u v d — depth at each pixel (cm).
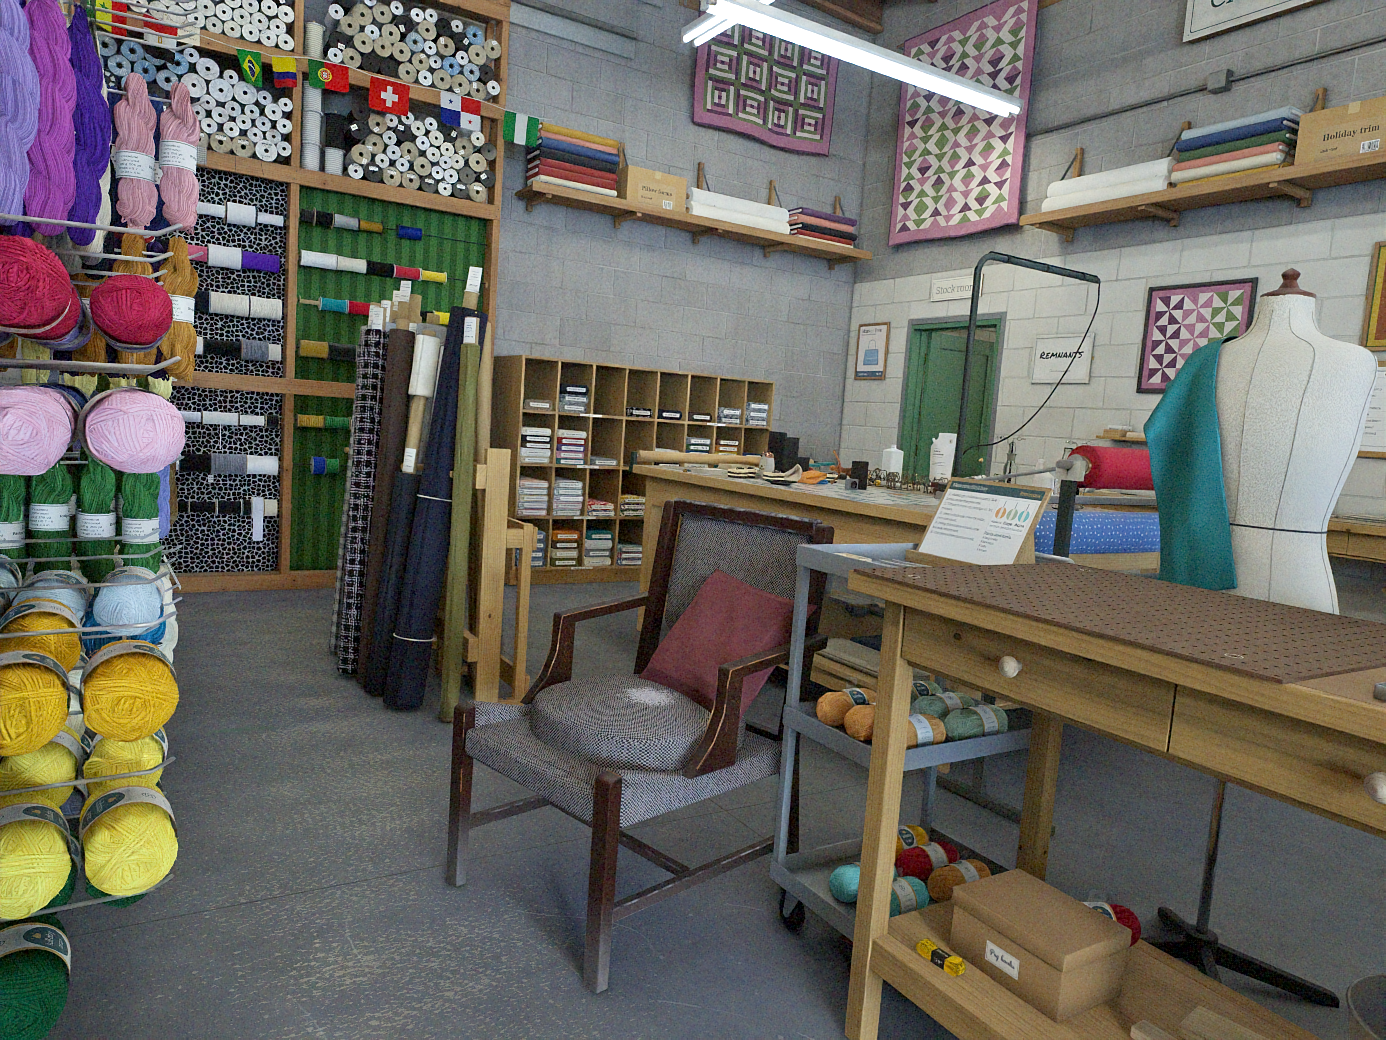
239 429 528.7
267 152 511.0
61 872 84.3
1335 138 447.5
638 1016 177.7
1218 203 522.2
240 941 192.6
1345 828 296.1
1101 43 593.7
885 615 167.7
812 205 763.1
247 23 495.2
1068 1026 148.9
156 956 185.5
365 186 535.2
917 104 716.8
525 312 646.8
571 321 665.2
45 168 93.0
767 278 749.0
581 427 627.0
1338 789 105.3
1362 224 467.1
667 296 703.4
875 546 216.8
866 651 375.1
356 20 521.0
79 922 195.2
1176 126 550.7
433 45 545.3
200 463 509.9
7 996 82.9
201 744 297.2
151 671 86.5
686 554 253.7
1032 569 183.5
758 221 698.3
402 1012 173.9
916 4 734.2
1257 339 188.0
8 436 77.2
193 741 299.3
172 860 89.5
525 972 189.1
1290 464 180.8
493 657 347.6
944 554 214.0
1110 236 587.4
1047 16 629.0
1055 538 271.0
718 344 732.5
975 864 209.2
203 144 491.5
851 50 527.5
